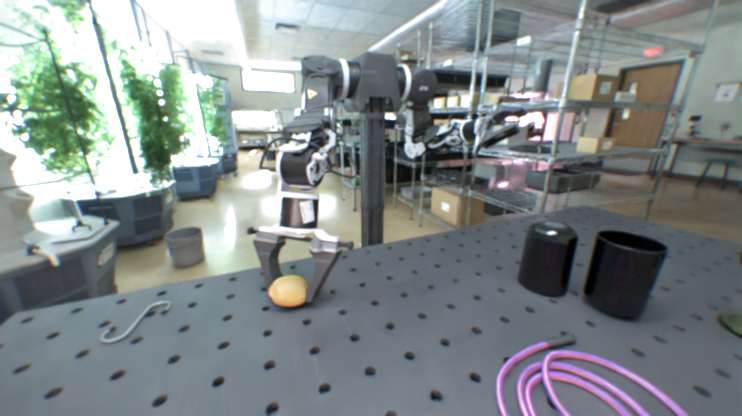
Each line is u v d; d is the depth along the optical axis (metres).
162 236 2.538
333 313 0.385
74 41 1.829
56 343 0.332
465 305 0.402
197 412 0.254
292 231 0.379
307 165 0.373
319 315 0.381
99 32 1.740
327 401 0.264
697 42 4.767
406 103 0.881
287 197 0.380
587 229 0.686
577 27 1.258
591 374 0.286
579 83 1.534
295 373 0.293
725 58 4.504
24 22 1.991
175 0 4.364
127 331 0.346
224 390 0.275
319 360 0.309
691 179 5.016
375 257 0.543
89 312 0.386
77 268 1.240
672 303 0.407
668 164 5.284
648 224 0.720
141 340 0.337
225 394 0.271
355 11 4.788
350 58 8.383
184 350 0.322
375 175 0.840
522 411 0.251
